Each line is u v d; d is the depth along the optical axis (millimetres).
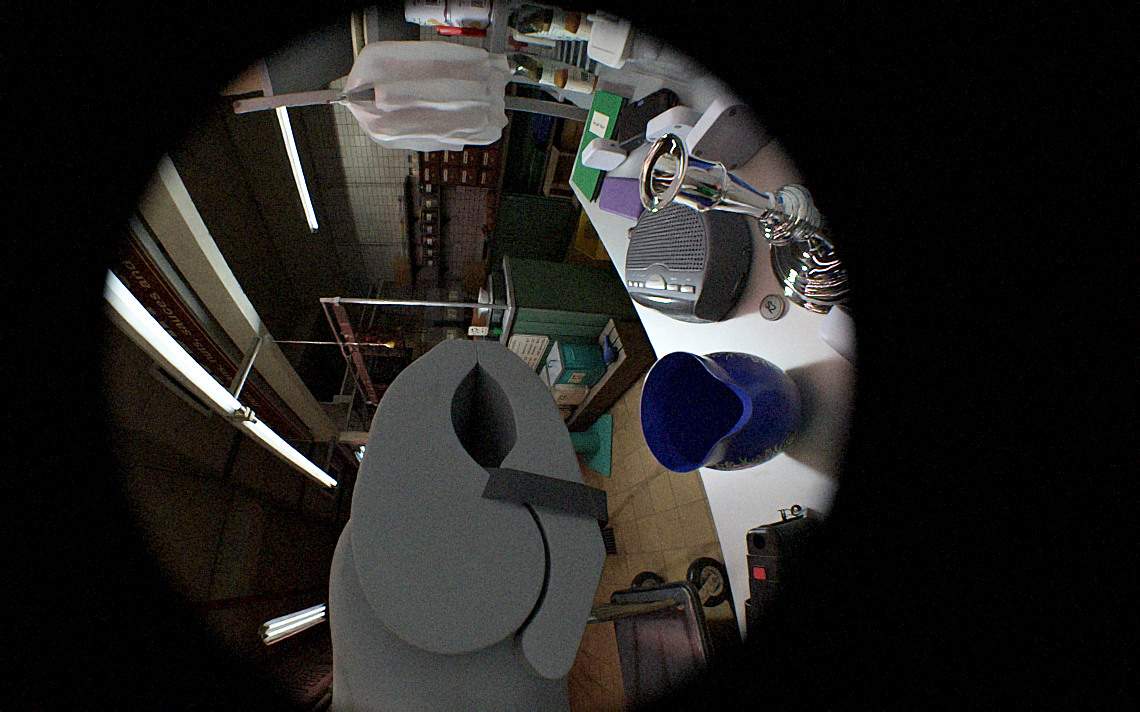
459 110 620
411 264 3220
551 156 2106
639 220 350
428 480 75
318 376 4690
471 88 579
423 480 74
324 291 3781
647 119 337
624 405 1887
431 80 561
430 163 2289
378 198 2789
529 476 76
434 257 3301
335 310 1638
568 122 1991
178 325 1145
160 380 1160
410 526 65
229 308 1136
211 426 1557
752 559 171
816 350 179
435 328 2922
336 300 1583
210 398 937
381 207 2874
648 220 331
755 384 170
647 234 335
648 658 946
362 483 72
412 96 581
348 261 3412
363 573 56
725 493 263
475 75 557
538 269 1885
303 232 3032
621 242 491
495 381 111
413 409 93
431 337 2853
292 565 3566
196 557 1932
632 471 1737
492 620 51
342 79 1868
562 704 52
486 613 52
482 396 126
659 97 310
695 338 324
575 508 69
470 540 64
